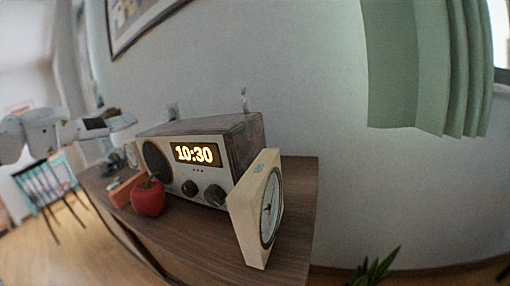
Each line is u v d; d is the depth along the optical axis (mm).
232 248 214
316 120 421
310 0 293
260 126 295
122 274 732
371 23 186
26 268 468
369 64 220
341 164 440
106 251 895
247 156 253
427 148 307
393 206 412
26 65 951
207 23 414
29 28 534
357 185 443
